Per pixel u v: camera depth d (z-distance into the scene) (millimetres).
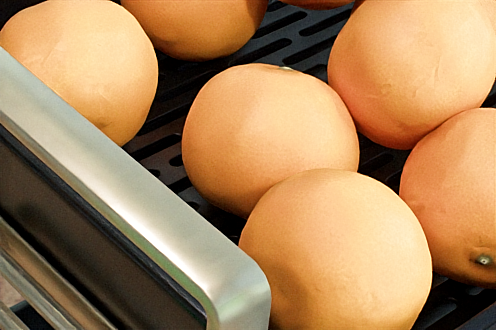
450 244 431
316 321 399
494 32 458
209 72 540
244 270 352
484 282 443
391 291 396
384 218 398
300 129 434
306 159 434
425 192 433
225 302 346
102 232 420
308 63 548
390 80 439
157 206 368
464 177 425
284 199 405
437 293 455
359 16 450
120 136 470
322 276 392
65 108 397
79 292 450
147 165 494
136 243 363
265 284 354
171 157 498
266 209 407
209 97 445
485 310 405
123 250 414
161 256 355
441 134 438
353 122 457
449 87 440
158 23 512
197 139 443
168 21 510
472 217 424
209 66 542
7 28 461
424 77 438
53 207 442
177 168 494
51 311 447
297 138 434
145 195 371
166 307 409
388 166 503
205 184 445
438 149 434
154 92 478
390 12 443
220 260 354
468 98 446
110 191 371
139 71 463
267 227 404
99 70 452
